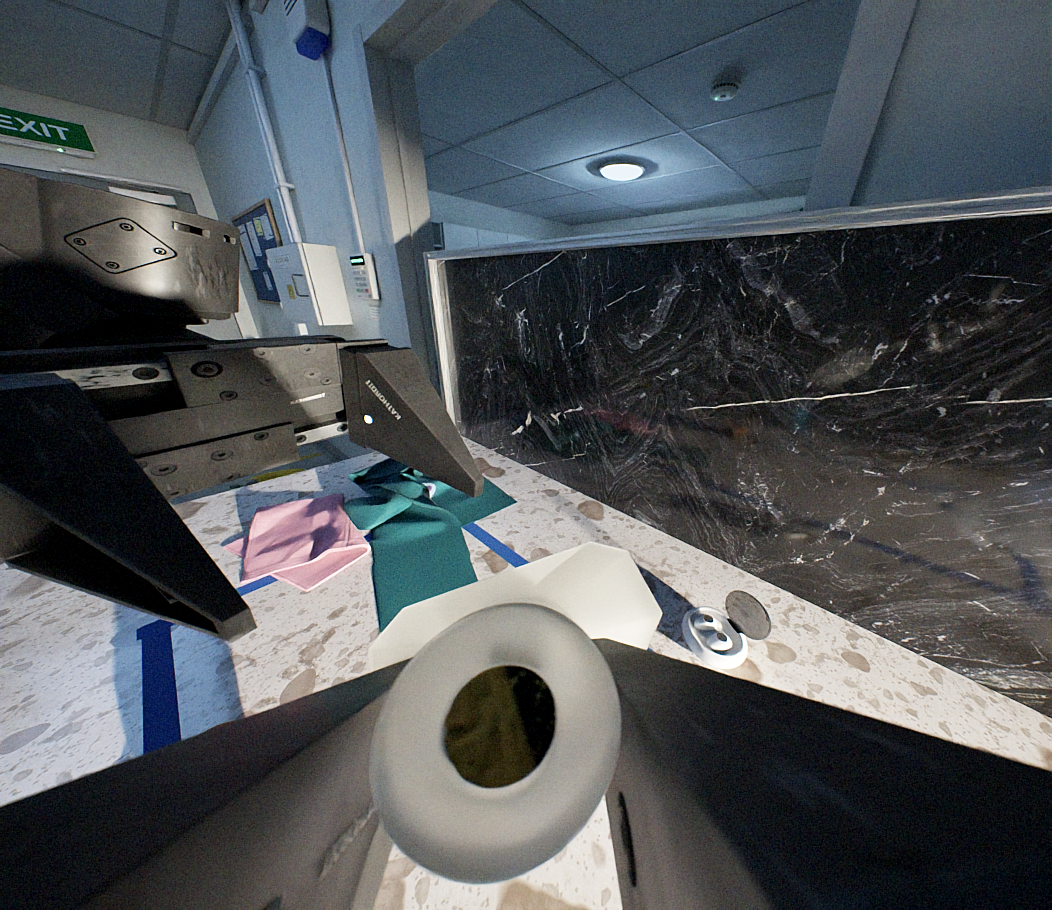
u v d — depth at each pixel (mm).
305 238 1453
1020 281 278
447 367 910
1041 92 293
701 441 502
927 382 330
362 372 162
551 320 624
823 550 437
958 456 332
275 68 1160
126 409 127
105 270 145
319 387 168
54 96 1803
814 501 427
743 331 422
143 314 163
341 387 177
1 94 1715
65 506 80
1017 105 302
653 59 1380
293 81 1109
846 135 367
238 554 518
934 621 384
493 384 802
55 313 140
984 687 371
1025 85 296
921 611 389
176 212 151
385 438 172
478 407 876
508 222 3934
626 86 1557
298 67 1062
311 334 1809
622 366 553
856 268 339
